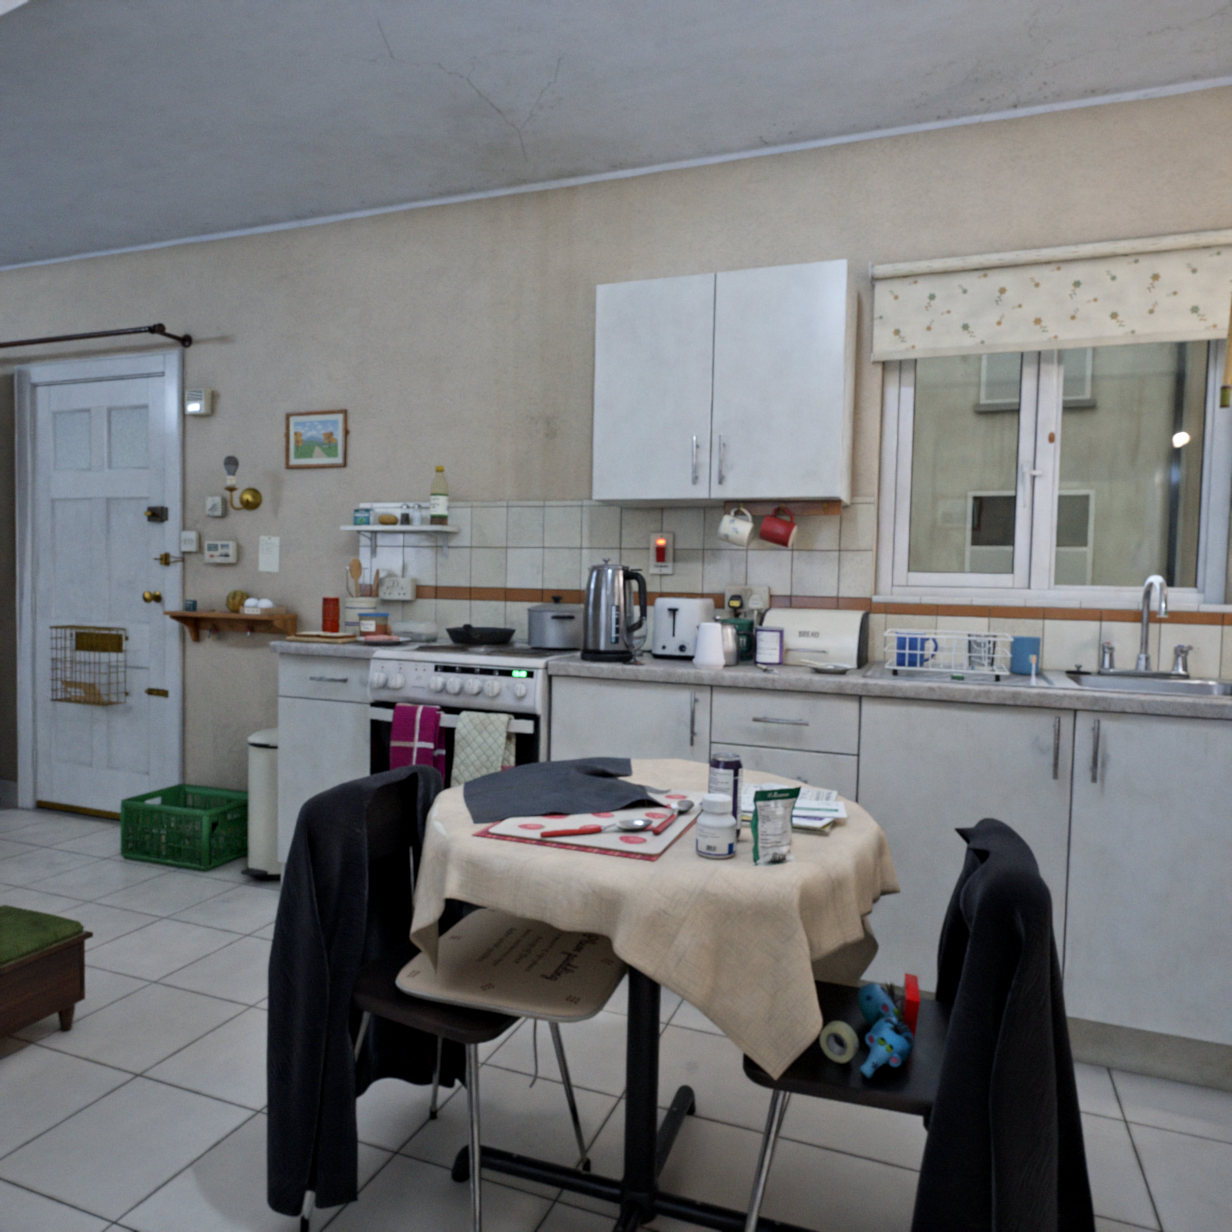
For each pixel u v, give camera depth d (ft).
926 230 8.910
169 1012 7.599
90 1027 7.323
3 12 6.659
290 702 10.119
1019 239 8.609
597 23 7.377
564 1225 5.205
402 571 11.263
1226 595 8.455
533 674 8.382
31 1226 5.104
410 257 11.094
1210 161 8.025
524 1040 7.268
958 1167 3.823
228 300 12.164
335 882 5.081
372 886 5.727
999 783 7.095
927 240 8.910
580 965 5.177
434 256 10.969
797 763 7.674
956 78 8.063
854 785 7.506
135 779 13.118
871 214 9.095
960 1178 3.816
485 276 10.723
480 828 4.587
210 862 11.194
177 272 12.477
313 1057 4.887
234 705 12.374
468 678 8.627
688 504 9.497
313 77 8.277
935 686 7.179
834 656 8.411
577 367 10.330
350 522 11.560
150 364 12.636
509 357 10.644
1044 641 8.624
